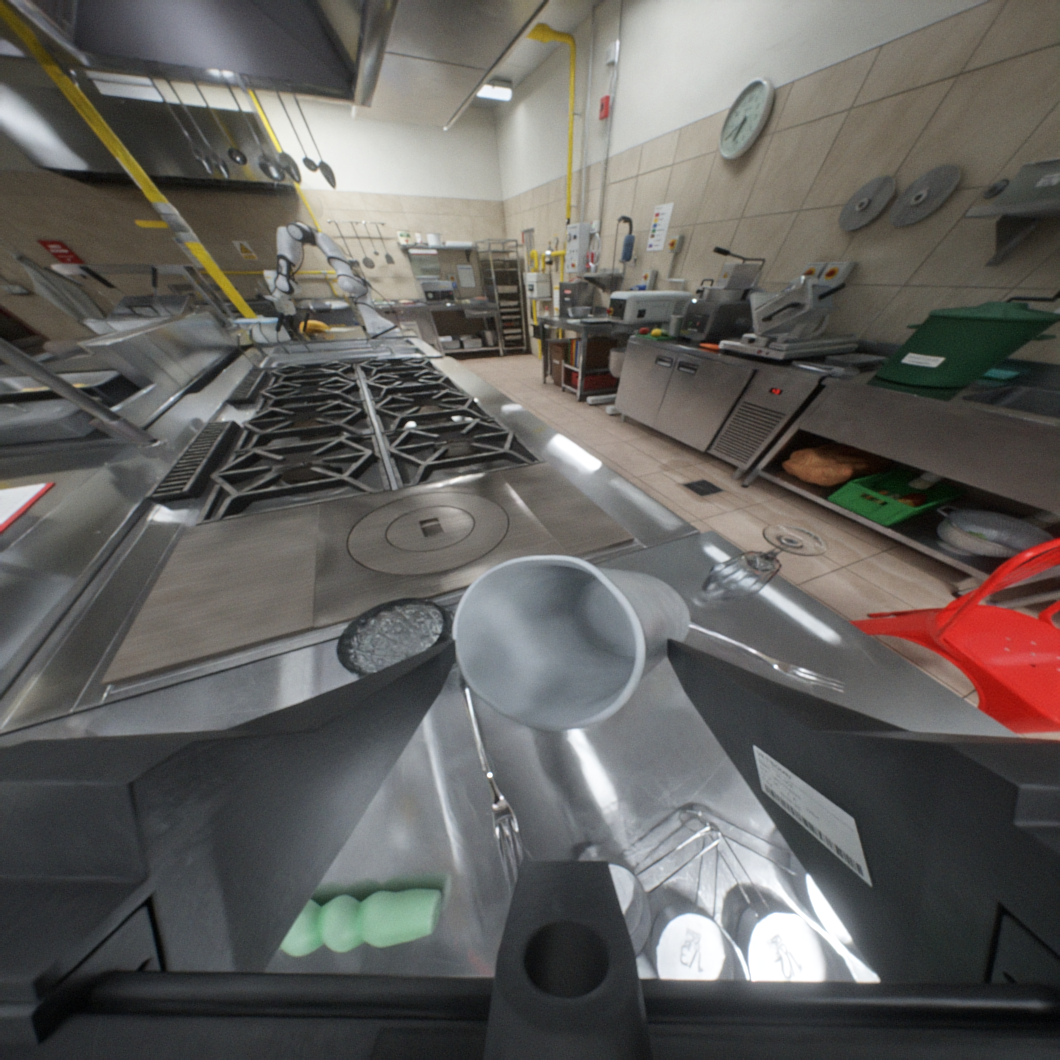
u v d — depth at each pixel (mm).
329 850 58
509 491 632
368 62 1276
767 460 1774
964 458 1123
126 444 823
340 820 60
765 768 64
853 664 360
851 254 1569
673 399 2130
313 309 3656
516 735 305
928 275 1396
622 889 228
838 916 51
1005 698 692
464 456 793
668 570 473
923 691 336
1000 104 1098
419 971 202
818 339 1575
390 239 3891
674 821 257
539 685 113
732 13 1550
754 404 1693
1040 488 1010
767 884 231
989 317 1005
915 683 343
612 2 1965
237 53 1398
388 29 1103
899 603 1301
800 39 1408
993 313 1018
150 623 395
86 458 762
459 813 261
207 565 474
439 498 613
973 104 1138
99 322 1598
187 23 1313
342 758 60
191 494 627
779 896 226
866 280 1565
